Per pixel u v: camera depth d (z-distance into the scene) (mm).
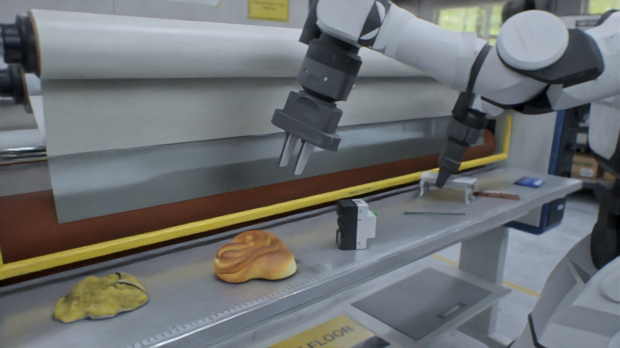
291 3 2775
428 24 610
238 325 648
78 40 604
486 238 1829
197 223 862
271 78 933
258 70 814
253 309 661
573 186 1413
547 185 1390
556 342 856
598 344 834
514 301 2457
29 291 697
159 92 793
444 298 1693
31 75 770
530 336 917
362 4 609
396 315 1573
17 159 696
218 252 766
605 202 815
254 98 928
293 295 707
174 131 845
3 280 738
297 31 860
